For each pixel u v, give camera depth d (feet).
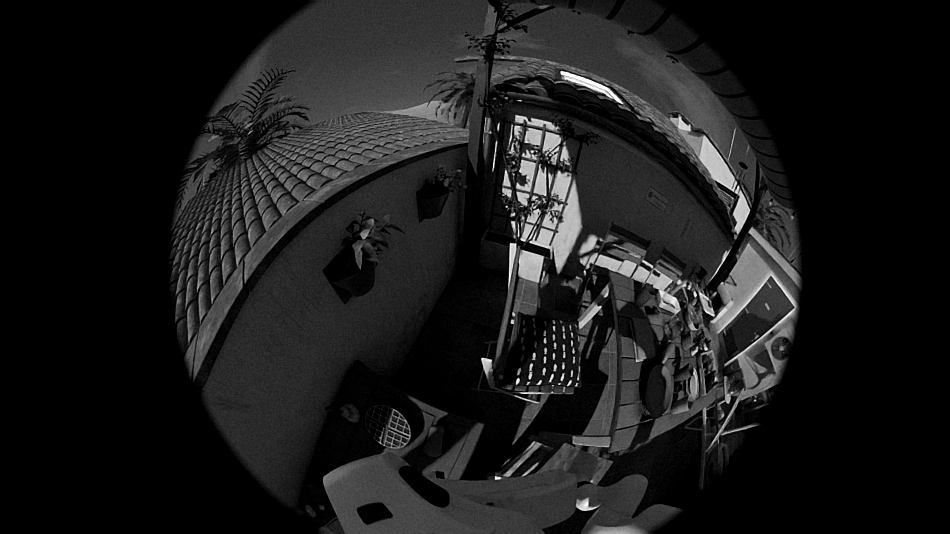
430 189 2.482
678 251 3.286
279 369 0.444
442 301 4.546
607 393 2.788
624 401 0.951
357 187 1.254
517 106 2.842
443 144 2.750
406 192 2.133
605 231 4.238
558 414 2.593
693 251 2.862
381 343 2.353
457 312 4.367
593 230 4.373
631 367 1.230
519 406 2.797
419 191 2.384
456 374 3.246
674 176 2.105
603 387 2.939
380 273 2.098
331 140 5.116
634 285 2.172
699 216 2.117
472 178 3.455
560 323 2.388
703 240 2.357
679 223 2.796
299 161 3.261
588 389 2.969
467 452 1.060
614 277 2.255
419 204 2.501
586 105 2.130
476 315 4.364
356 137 5.750
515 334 2.519
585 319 2.986
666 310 1.799
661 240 3.487
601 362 3.471
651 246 3.790
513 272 1.694
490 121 3.147
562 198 4.143
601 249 3.330
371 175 1.366
